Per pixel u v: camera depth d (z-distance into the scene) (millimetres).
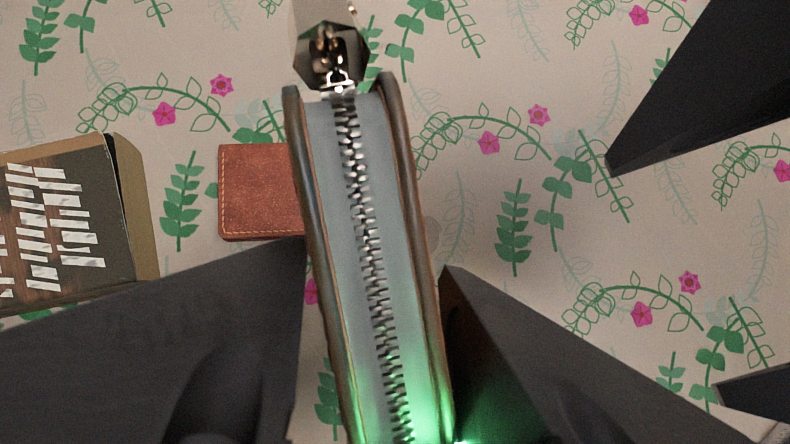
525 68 415
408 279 77
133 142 381
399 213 76
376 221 76
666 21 431
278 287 71
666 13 432
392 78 75
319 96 398
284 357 55
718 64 91
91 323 52
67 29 391
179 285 64
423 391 80
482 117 405
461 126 403
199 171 382
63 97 382
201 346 53
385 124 74
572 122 411
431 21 414
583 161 406
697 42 94
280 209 369
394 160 75
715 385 86
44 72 384
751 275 403
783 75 84
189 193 379
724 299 398
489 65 412
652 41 427
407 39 410
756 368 392
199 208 378
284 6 407
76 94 383
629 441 56
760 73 86
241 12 403
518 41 418
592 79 418
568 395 63
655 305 393
